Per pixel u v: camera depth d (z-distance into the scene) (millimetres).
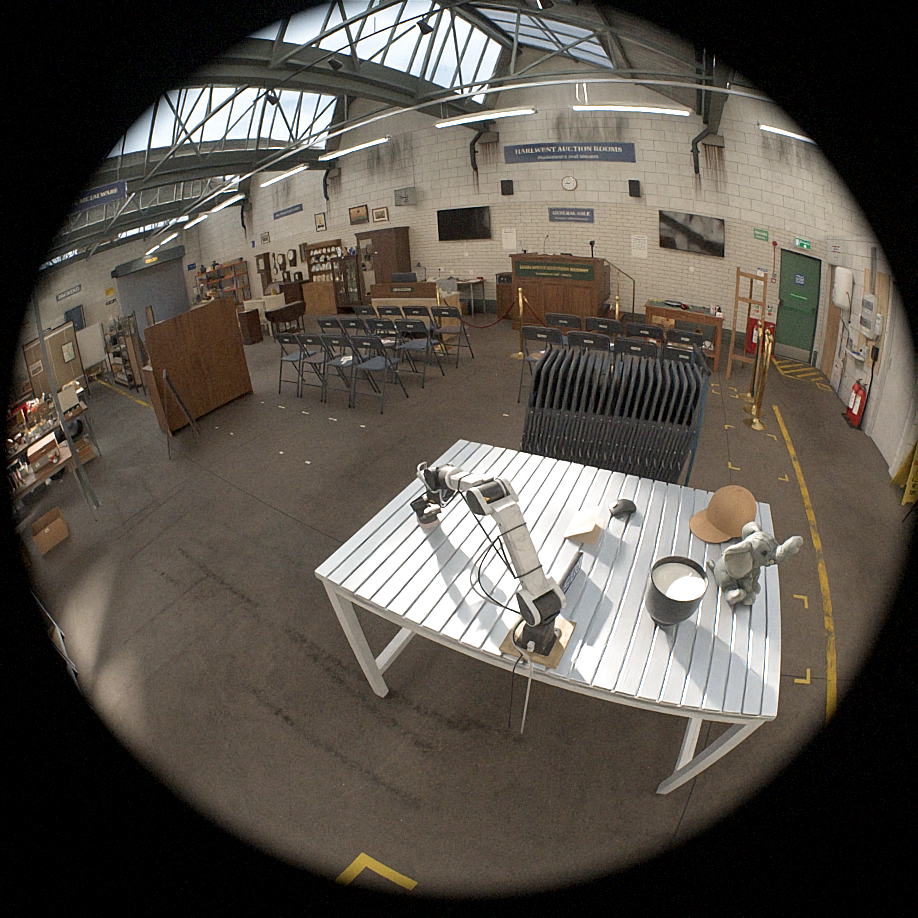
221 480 3310
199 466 3555
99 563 2214
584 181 6315
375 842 935
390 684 1669
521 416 4077
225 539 2598
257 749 1266
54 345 5528
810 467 2853
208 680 1561
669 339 4053
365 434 3933
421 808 1100
